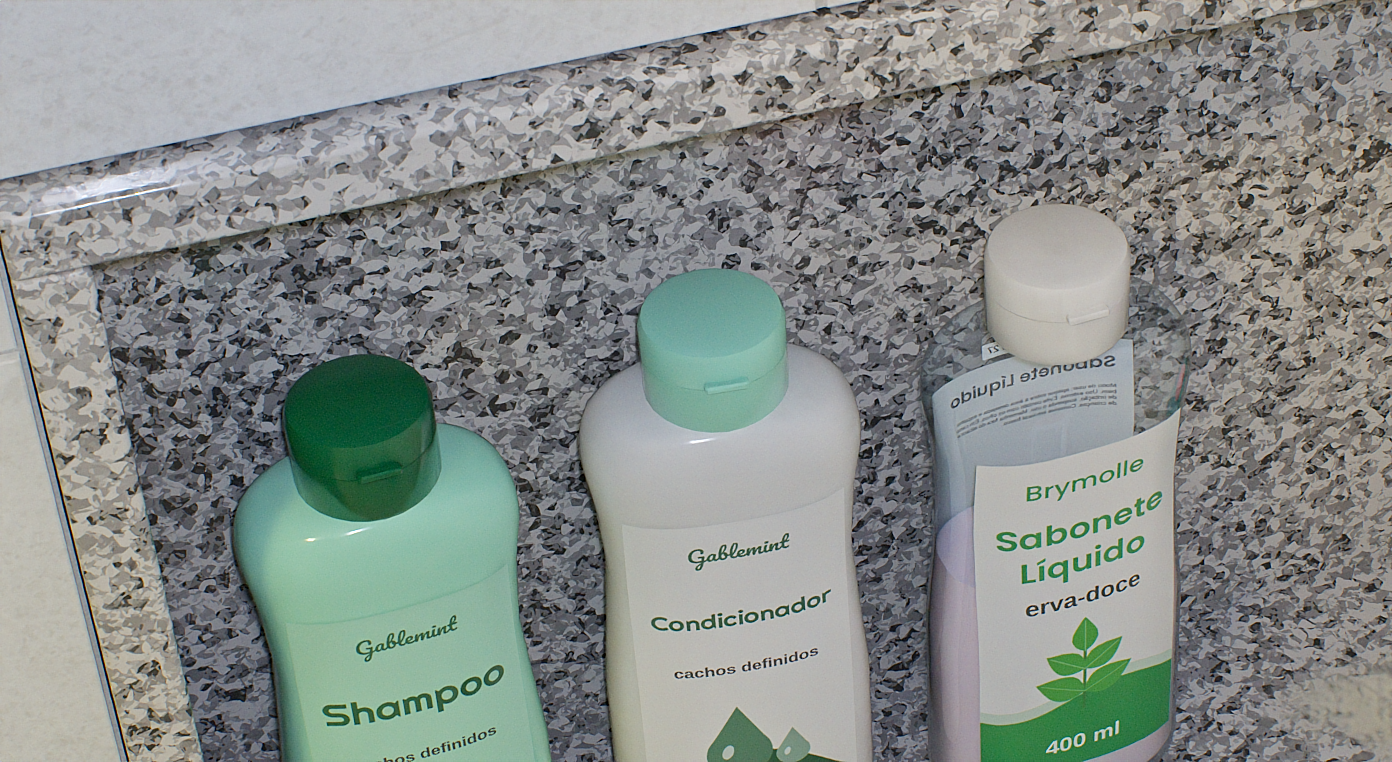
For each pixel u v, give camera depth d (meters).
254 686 1.043
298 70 0.797
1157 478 0.994
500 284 0.970
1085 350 0.950
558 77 0.815
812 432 0.947
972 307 1.023
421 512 0.925
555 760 1.097
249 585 0.937
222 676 1.036
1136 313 1.043
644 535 0.960
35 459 0.848
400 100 0.812
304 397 0.919
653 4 0.812
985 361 1.038
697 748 1.014
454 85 0.816
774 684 1.002
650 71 0.815
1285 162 1.020
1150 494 0.996
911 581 1.089
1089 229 0.953
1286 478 1.106
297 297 0.954
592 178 0.956
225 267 0.941
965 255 1.010
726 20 0.820
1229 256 1.038
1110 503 0.989
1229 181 1.019
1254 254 1.040
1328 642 1.116
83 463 0.837
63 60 0.778
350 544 0.921
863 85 0.828
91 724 0.909
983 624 1.010
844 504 0.973
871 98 0.832
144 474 0.979
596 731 1.094
